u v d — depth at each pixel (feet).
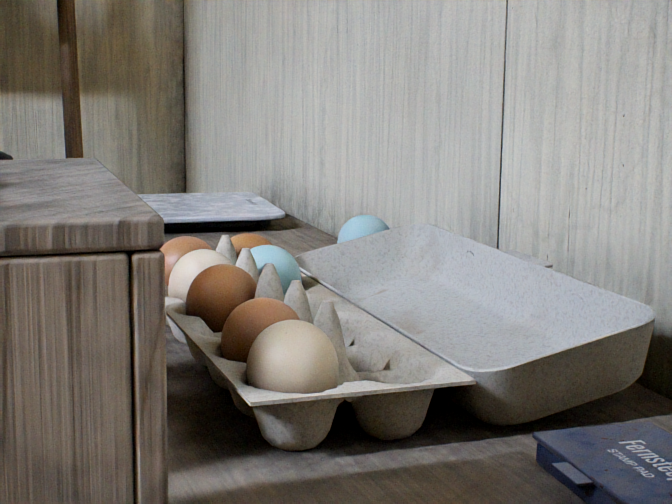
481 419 1.938
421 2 3.081
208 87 5.287
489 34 2.734
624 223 2.256
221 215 3.758
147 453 0.999
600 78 2.307
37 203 1.022
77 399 0.972
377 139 3.419
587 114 2.358
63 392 0.967
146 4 5.604
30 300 0.945
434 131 3.047
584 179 2.381
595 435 1.771
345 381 1.903
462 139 2.896
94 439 0.983
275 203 4.409
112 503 0.998
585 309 2.175
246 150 4.748
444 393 2.053
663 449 1.714
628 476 1.608
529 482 1.711
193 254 2.391
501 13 2.673
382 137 3.383
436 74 3.017
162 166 5.773
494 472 1.749
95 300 0.962
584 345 1.889
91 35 5.543
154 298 0.977
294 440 1.796
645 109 2.172
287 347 1.776
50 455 0.974
